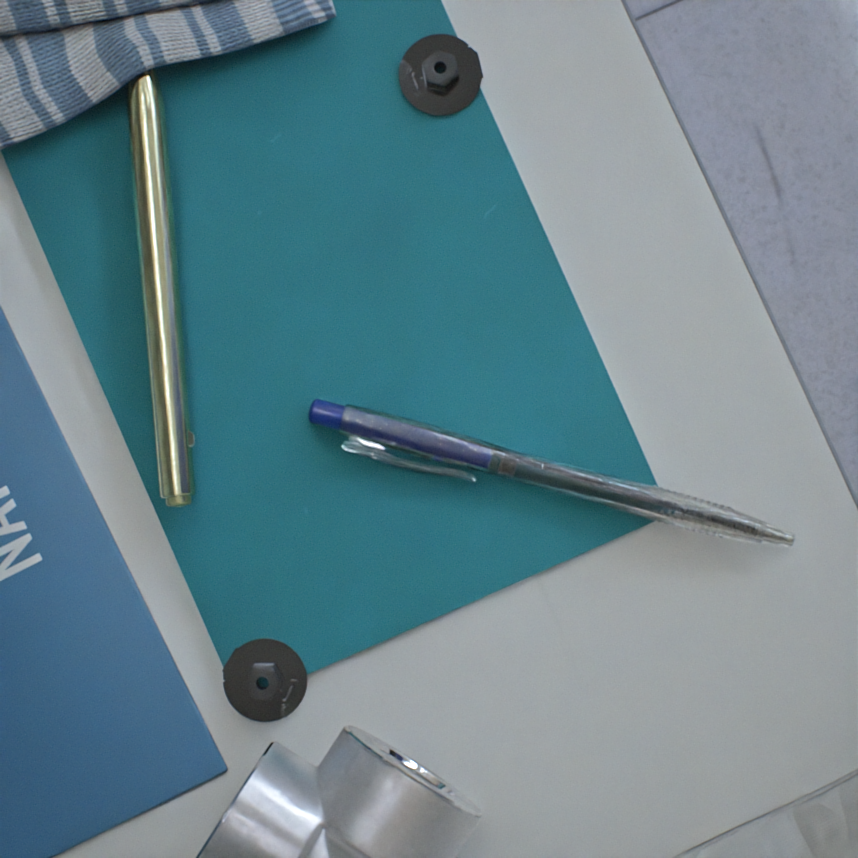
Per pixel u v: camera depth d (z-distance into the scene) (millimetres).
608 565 635
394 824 586
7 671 631
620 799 633
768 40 1397
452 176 635
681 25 1397
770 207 1393
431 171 635
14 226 639
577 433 633
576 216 639
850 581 635
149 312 620
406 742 633
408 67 635
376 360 633
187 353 633
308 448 632
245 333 634
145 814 632
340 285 634
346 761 595
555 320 634
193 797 633
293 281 634
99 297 634
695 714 634
